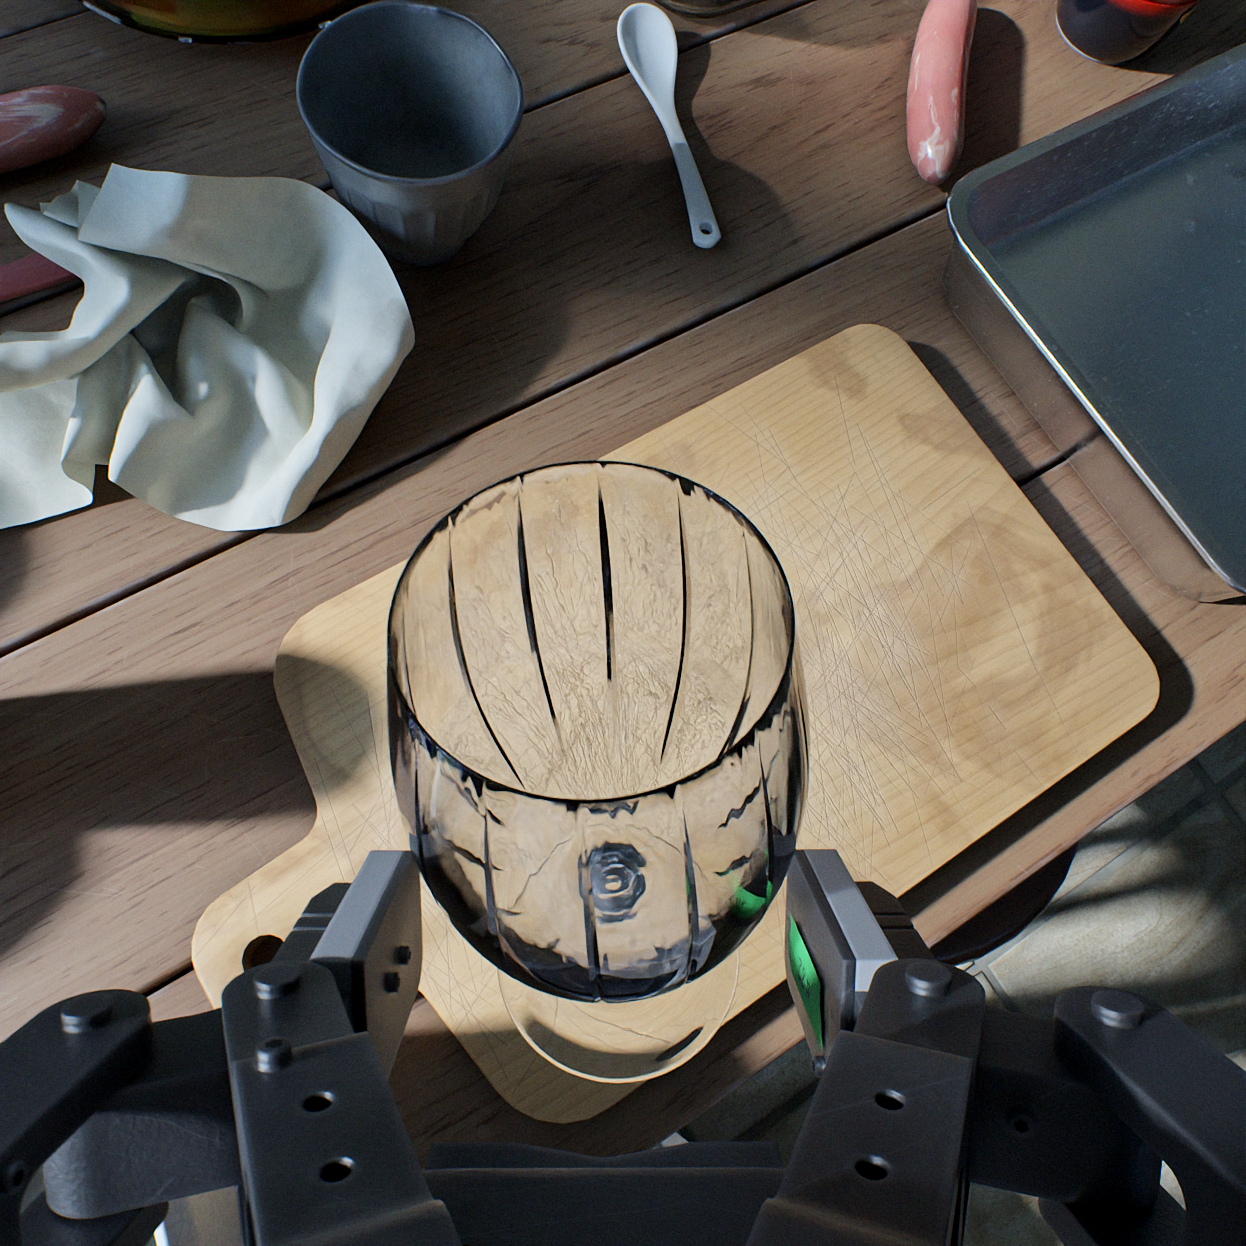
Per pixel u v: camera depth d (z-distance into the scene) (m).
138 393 0.400
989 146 0.533
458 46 0.420
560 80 0.512
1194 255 0.524
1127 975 1.179
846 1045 0.095
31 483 0.413
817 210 0.506
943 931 0.403
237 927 0.356
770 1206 0.072
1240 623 0.462
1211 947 1.201
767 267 0.492
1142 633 0.455
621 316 0.473
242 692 0.399
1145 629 0.455
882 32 0.549
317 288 0.442
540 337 0.465
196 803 0.384
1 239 0.447
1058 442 0.473
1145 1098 0.096
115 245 0.390
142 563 0.410
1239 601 0.466
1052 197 0.507
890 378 0.460
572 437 0.451
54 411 0.421
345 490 0.434
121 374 0.414
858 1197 0.076
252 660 0.403
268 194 0.408
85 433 0.401
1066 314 0.502
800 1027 0.385
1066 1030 0.108
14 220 0.393
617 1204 0.084
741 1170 0.088
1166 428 0.488
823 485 0.439
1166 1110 0.094
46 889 0.369
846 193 0.512
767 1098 1.091
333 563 0.420
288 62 0.495
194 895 0.374
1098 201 0.527
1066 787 0.428
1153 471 0.421
